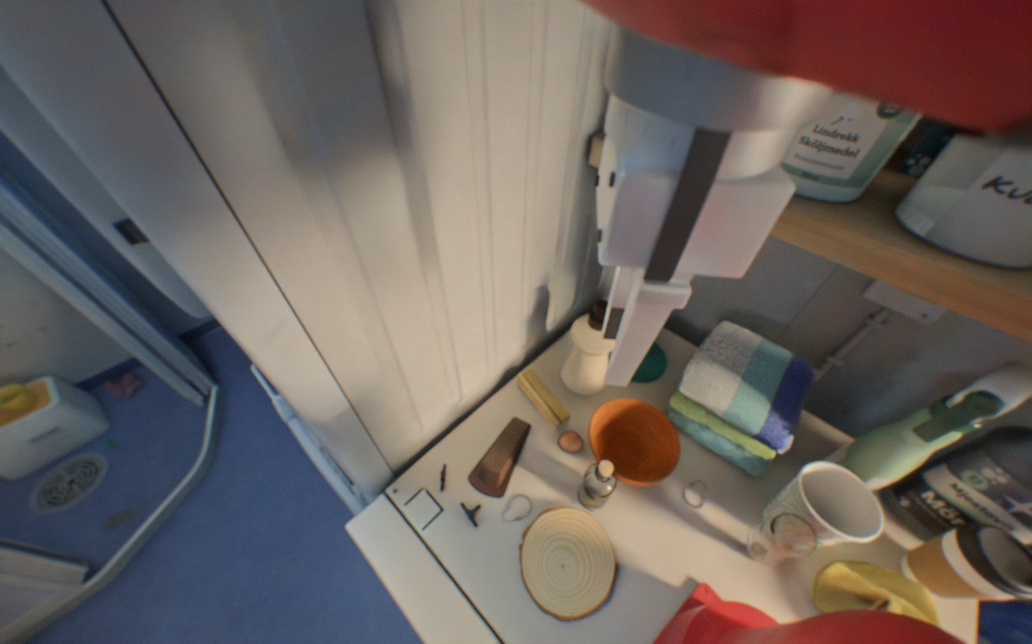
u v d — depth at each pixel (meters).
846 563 0.446
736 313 0.693
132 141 0.170
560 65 0.341
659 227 0.145
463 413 0.574
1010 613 0.529
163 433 1.453
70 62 0.146
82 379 1.522
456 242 0.363
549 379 0.613
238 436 1.449
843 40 0.051
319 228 0.256
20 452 1.294
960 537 0.384
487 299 0.461
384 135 0.255
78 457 1.384
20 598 0.978
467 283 0.410
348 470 0.439
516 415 0.568
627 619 0.407
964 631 0.410
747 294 0.659
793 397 0.494
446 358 0.463
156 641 1.044
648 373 0.618
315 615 1.094
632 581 0.431
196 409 1.522
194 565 1.165
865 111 0.290
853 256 0.319
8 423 1.252
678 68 0.109
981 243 0.278
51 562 1.025
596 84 0.393
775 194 0.130
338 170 0.244
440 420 0.531
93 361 1.517
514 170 0.370
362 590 1.137
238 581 1.142
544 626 0.401
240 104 0.191
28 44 0.138
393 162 0.270
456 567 0.434
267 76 0.195
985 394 0.307
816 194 0.340
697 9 0.063
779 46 0.058
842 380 0.625
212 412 1.471
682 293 0.162
